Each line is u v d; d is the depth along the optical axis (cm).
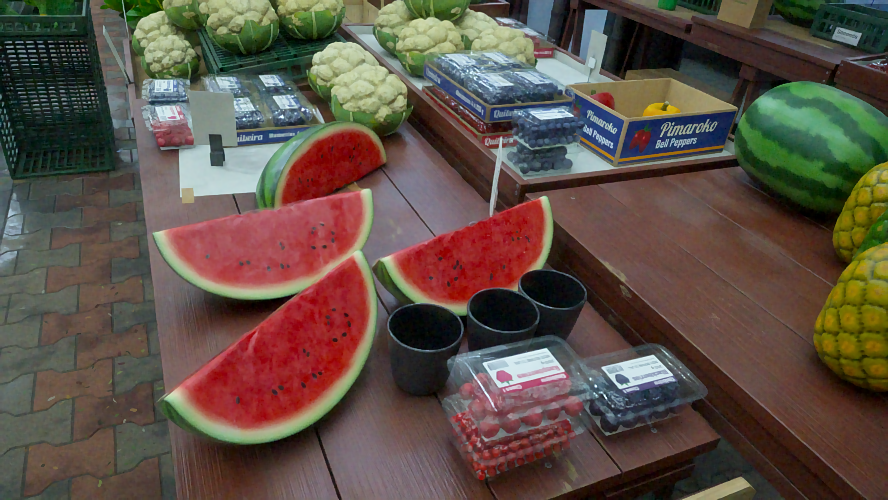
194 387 55.2
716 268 90.0
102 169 284.3
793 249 97.0
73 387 176.6
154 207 100.9
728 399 72.3
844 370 68.8
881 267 64.6
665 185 112.6
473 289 81.5
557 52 185.3
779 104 104.5
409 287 75.8
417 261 77.2
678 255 92.0
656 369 71.2
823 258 95.5
